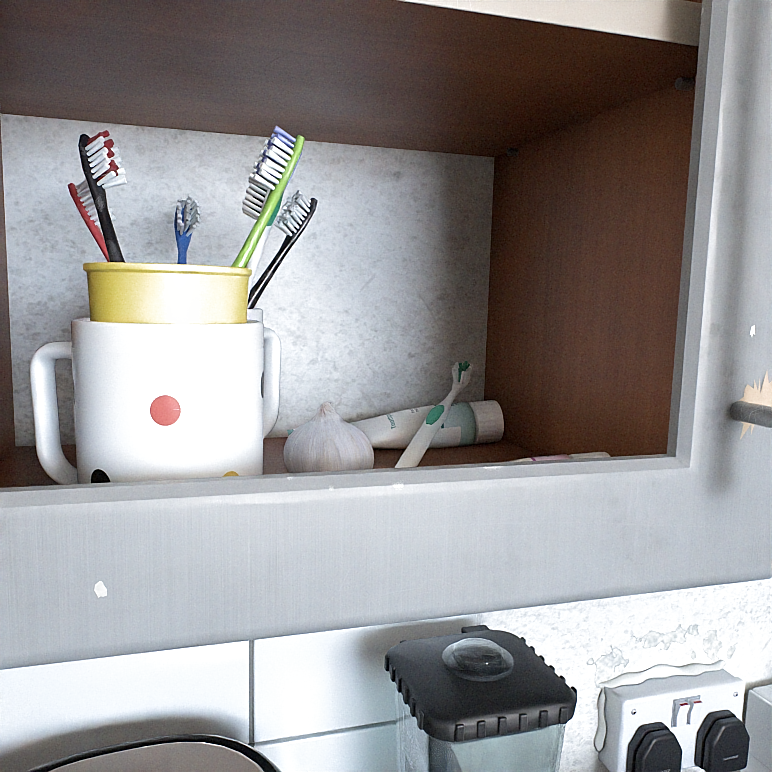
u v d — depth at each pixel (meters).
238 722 0.594
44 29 0.316
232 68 0.365
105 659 0.554
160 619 0.249
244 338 0.303
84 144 0.333
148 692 0.568
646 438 0.401
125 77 0.385
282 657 0.597
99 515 0.238
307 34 0.314
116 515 0.240
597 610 0.694
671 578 0.312
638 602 0.708
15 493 0.235
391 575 0.273
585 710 0.707
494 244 0.583
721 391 0.307
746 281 0.303
